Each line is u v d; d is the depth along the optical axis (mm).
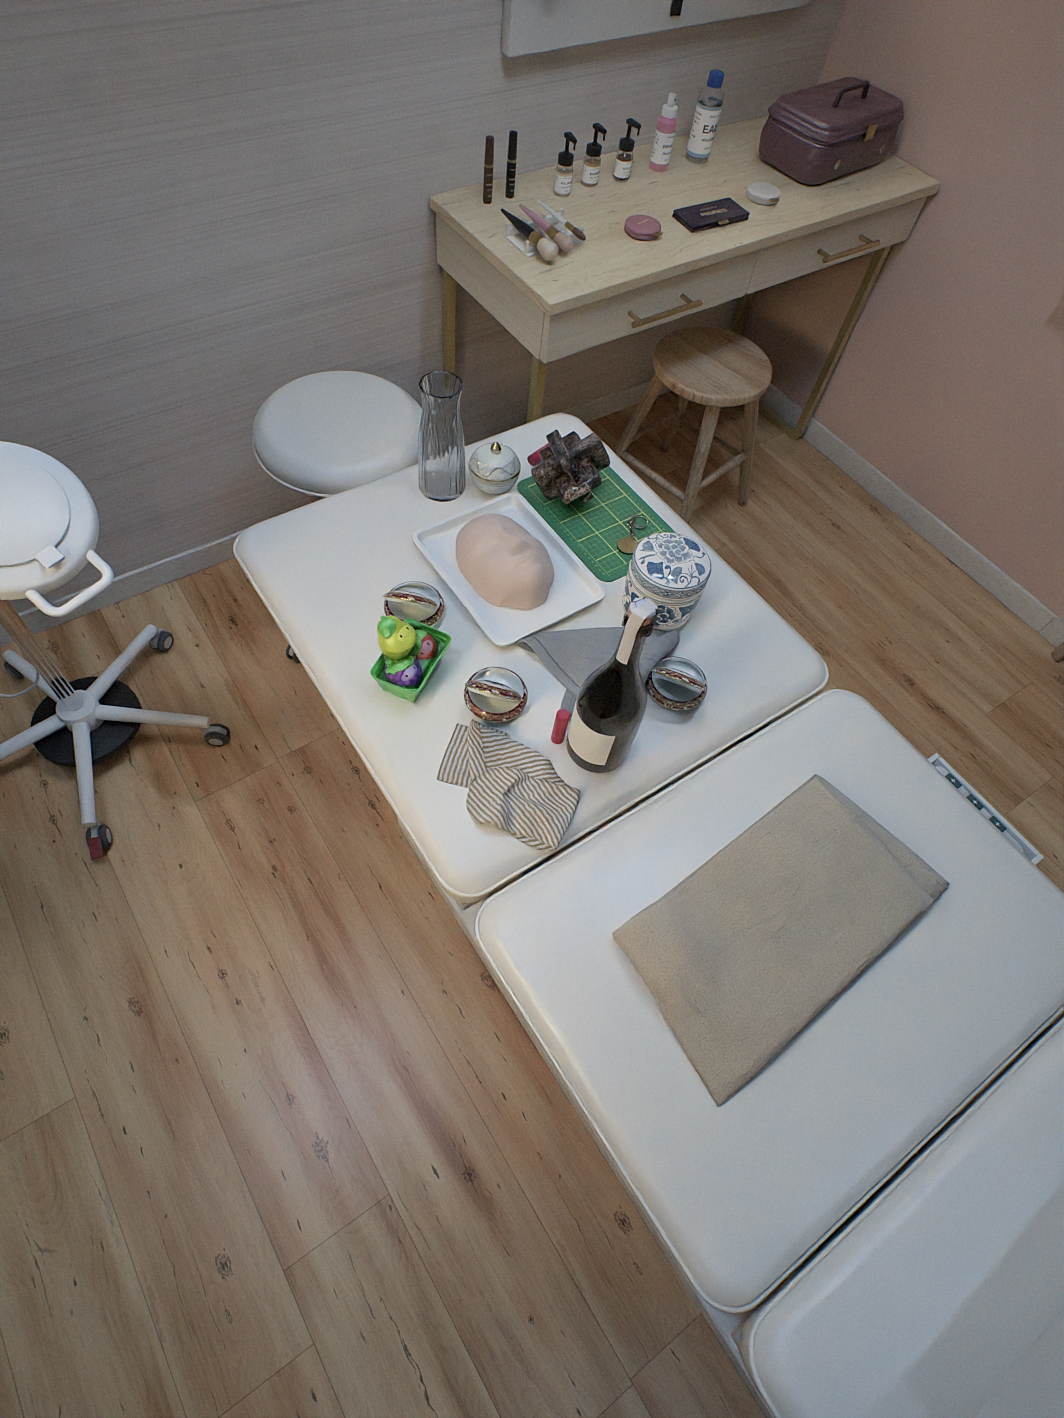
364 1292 1247
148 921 1530
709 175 1750
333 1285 1249
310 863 1616
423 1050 1443
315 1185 1319
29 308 1361
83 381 1503
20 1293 1215
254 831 1644
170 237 1402
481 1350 1220
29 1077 1372
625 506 1359
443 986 1506
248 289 1549
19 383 1442
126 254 1382
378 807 1694
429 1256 1278
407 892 1599
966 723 1932
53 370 1458
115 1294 1223
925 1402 742
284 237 1513
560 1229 1311
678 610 1167
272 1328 1215
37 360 1430
